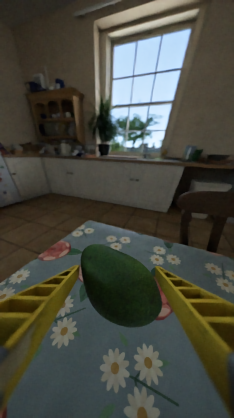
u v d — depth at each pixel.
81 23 1.456
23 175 1.853
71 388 0.099
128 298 0.085
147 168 1.528
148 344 0.123
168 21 1.354
